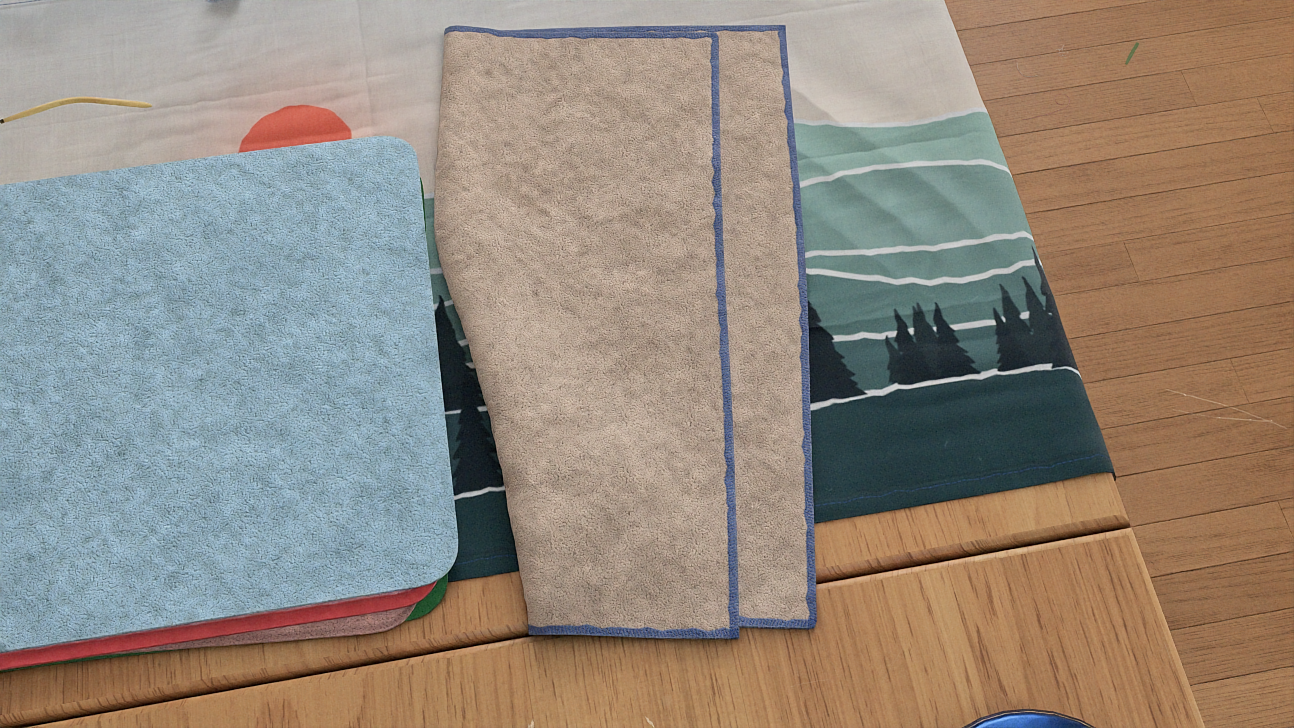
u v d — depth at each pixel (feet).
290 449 2.328
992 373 2.411
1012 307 2.468
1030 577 2.243
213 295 2.468
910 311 2.469
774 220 2.552
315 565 2.234
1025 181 5.631
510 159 2.611
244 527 2.265
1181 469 5.042
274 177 2.585
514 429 2.306
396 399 2.369
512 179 2.589
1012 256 2.515
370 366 2.399
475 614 2.225
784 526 2.276
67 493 2.296
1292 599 4.814
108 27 2.792
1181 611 4.798
